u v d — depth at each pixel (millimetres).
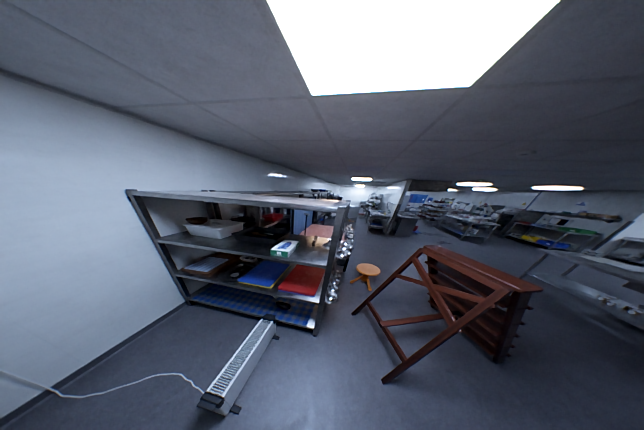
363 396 972
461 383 1071
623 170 1591
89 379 975
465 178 3028
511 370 1172
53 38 435
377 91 572
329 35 375
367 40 382
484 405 964
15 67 567
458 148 1197
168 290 1392
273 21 354
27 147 668
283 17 342
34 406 847
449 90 549
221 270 1434
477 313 740
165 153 1127
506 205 6018
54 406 853
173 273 1339
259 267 1480
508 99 580
